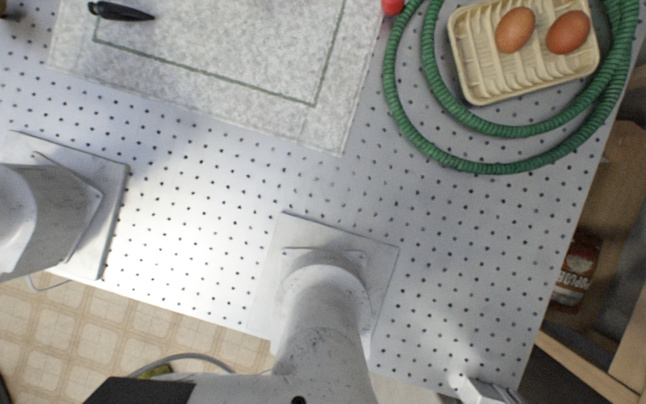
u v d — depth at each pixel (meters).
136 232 0.401
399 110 0.365
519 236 0.386
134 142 0.395
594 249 0.861
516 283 0.390
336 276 0.310
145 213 0.400
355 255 0.379
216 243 0.399
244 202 0.395
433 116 0.381
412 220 0.389
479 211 0.386
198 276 0.402
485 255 0.389
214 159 0.393
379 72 0.380
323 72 0.379
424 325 0.396
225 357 1.301
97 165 0.388
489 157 0.382
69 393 1.333
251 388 0.147
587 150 0.378
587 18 0.327
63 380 1.330
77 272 0.397
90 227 0.393
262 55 0.380
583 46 0.363
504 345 0.395
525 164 0.365
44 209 0.326
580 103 0.359
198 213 0.397
